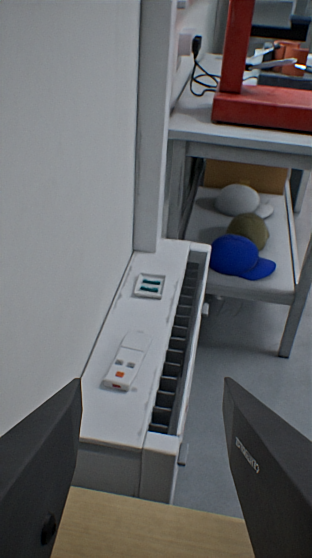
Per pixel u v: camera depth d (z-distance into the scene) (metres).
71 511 0.499
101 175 0.857
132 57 0.960
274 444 0.090
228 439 0.116
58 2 0.551
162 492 0.862
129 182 1.119
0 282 0.509
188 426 1.565
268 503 0.090
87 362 0.967
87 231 0.820
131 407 0.865
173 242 1.351
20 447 0.088
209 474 1.428
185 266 1.328
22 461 0.084
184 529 0.491
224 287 1.719
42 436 0.092
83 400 0.871
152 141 1.120
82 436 0.809
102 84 0.778
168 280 1.198
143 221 1.247
